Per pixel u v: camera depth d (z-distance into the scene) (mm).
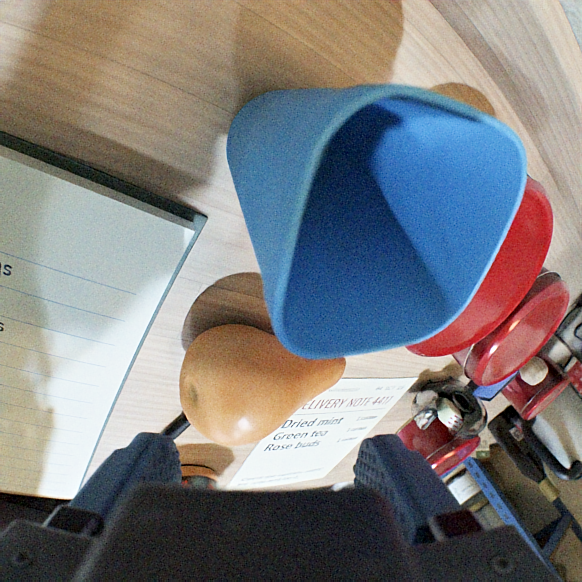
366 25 123
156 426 235
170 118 124
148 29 100
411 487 70
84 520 53
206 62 115
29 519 256
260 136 82
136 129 121
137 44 102
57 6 82
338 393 290
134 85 111
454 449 350
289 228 57
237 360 156
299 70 128
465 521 55
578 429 486
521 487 1001
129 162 128
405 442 395
